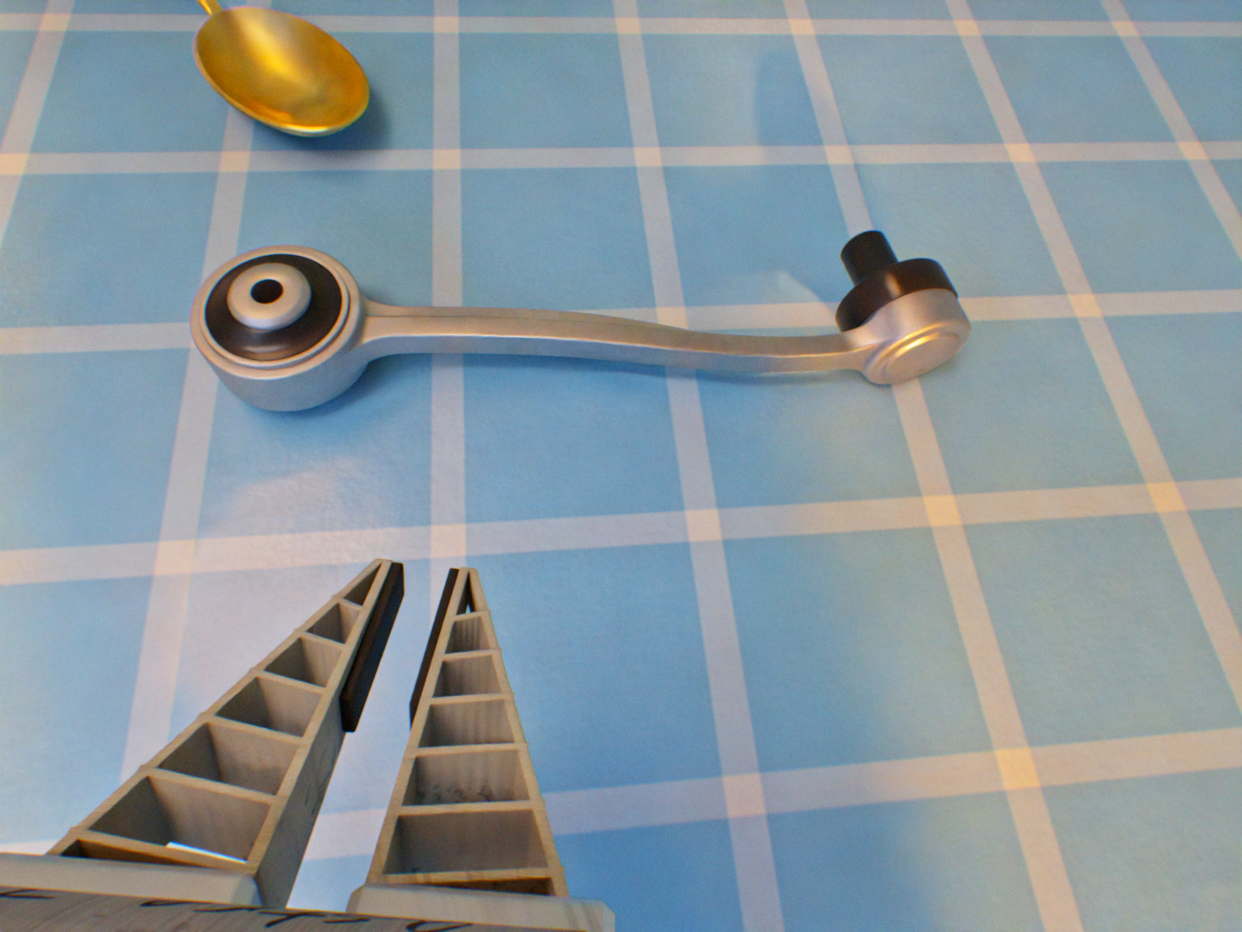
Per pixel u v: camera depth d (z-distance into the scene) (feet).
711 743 0.721
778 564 0.800
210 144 0.988
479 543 0.787
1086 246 1.020
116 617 0.731
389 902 0.280
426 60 1.081
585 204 0.989
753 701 0.740
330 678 0.379
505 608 0.761
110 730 0.689
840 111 1.096
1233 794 0.734
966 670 0.767
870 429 0.877
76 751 0.680
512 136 1.031
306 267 0.793
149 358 0.851
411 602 0.757
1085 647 0.786
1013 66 1.165
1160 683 0.775
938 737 0.737
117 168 0.960
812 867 0.682
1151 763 0.741
